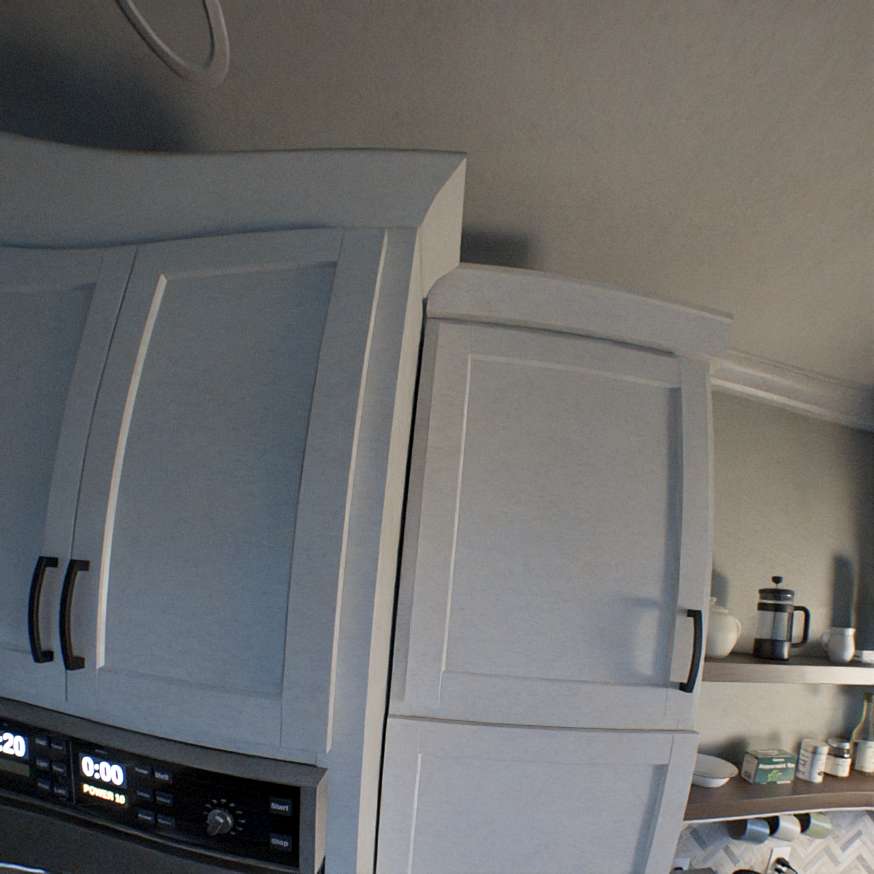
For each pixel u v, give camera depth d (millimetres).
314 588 453
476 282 649
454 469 665
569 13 406
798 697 1072
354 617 472
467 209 703
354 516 474
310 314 466
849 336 829
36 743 428
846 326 801
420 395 688
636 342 676
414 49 440
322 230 478
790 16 409
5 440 468
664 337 661
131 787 429
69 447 457
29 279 461
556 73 449
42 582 431
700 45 422
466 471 674
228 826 415
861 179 533
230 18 434
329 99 496
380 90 483
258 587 462
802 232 610
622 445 672
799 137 491
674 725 679
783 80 446
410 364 585
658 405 673
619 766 667
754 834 958
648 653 668
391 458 493
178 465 465
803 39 422
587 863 665
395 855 659
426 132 539
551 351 666
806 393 1050
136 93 506
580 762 659
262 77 476
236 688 461
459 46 434
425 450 687
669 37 418
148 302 459
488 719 681
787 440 1080
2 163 438
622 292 636
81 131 557
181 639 463
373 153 421
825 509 1077
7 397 469
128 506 465
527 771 668
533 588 671
